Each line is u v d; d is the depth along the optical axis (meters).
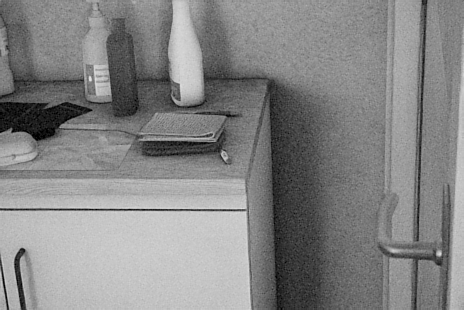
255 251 1.538
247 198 1.434
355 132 1.880
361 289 2.024
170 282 1.488
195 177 1.393
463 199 0.727
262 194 1.679
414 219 1.943
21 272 1.513
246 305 1.489
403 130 1.852
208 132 1.464
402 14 1.759
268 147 1.822
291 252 2.008
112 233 1.464
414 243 0.817
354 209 1.949
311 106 1.868
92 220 1.459
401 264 1.973
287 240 1.997
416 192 1.917
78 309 1.529
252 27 1.817
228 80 1.842
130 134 1.579
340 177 1.924
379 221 0.859
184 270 1.476
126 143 1.539
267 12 1.802
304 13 1.794
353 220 1.960
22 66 1.907
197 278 1.479
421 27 1.779
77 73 1.899
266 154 1.772
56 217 1.464
